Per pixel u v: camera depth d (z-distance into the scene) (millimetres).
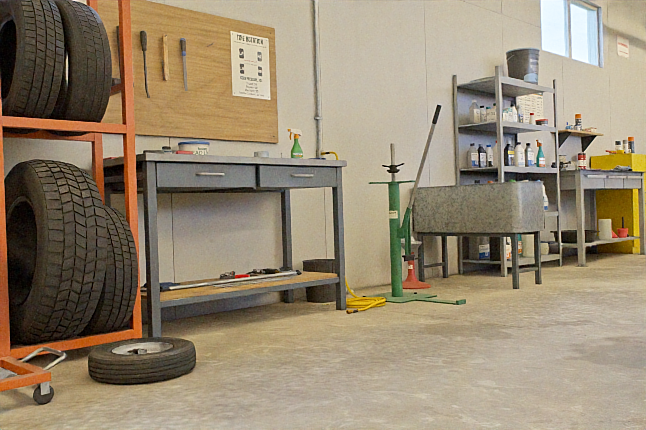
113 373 2301
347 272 4686
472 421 1804
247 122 4065
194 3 3835
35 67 2500
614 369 2305
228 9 4003
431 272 5369
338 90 4654
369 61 4887
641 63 8571
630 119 8287
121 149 3503
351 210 4726
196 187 3293
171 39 3703
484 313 3568
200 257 3834
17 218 2864
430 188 5010
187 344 2500
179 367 2383
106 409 2028
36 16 2519
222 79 3940
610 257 6748
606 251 7323
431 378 2266
